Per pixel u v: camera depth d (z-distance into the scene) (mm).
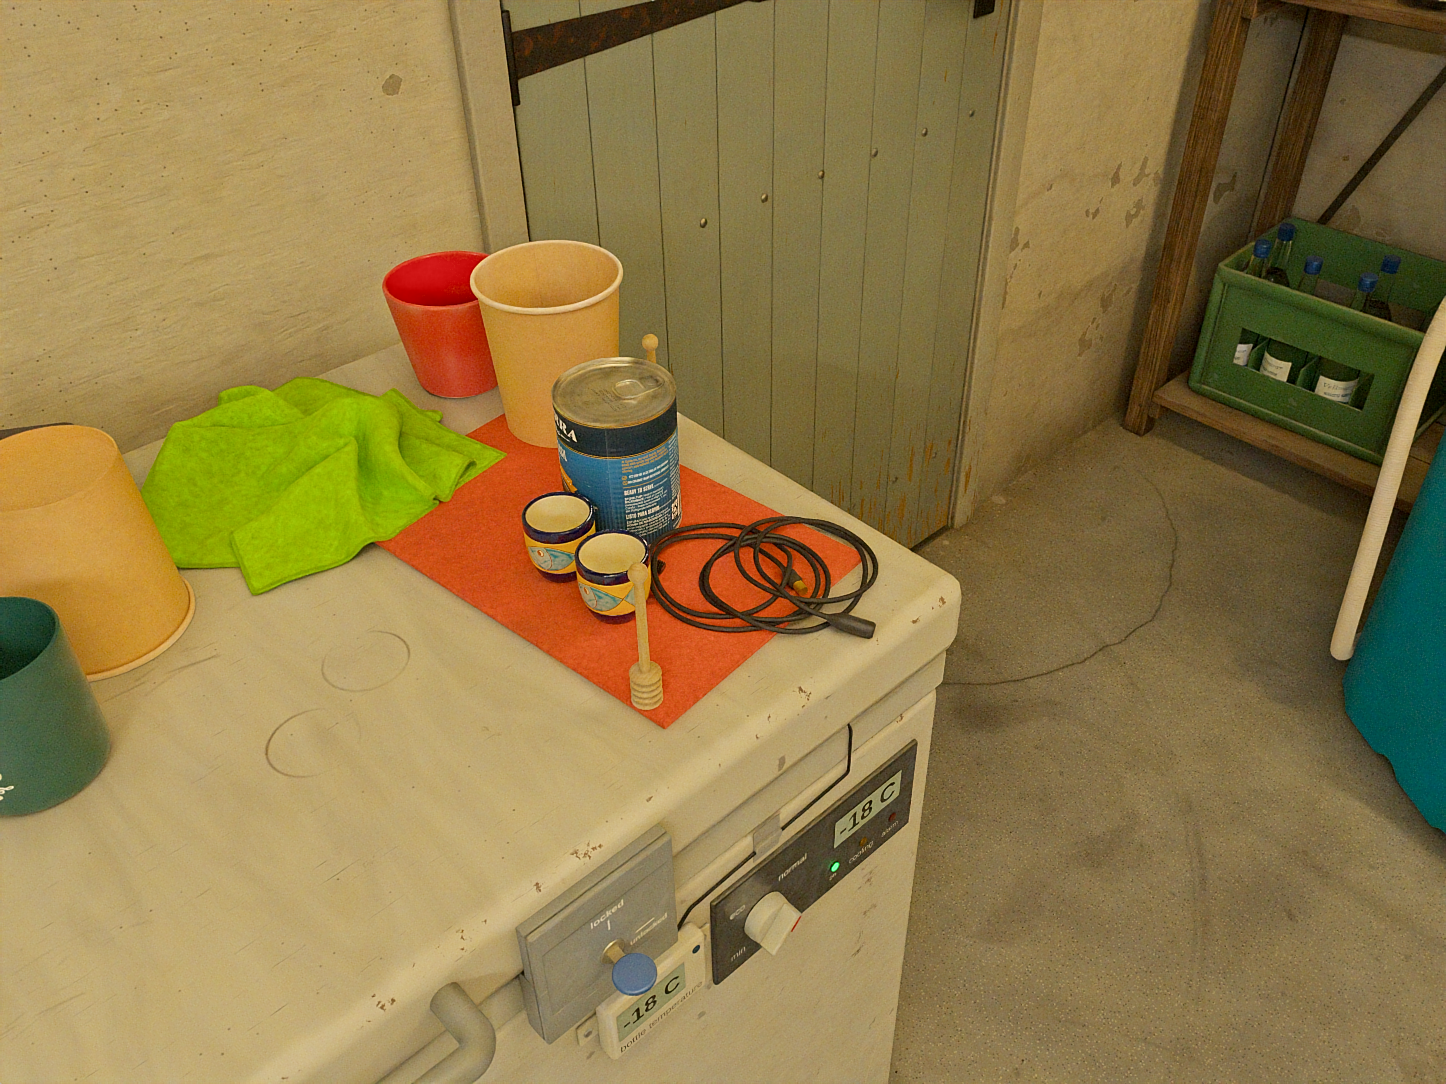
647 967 740
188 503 959
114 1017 637
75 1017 637
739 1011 979
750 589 880
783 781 857
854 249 1758
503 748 774
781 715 801
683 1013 912
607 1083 878
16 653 761
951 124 1783
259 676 826
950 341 2043
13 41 941
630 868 724
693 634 844
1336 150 2467
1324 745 1902
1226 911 1677
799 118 1562
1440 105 2297
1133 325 2490
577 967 732
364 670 829
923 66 1683
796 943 997
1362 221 2491
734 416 1740
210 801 744
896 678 883
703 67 1416
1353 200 2485
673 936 798
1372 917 1667
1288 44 2403
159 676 827
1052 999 1580
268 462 994
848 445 1973
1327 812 1804
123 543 801
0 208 985
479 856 710
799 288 1712
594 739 778
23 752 708
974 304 2044
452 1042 719
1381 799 1821
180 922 680
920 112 1722
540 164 1321
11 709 690
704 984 876
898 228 1807
